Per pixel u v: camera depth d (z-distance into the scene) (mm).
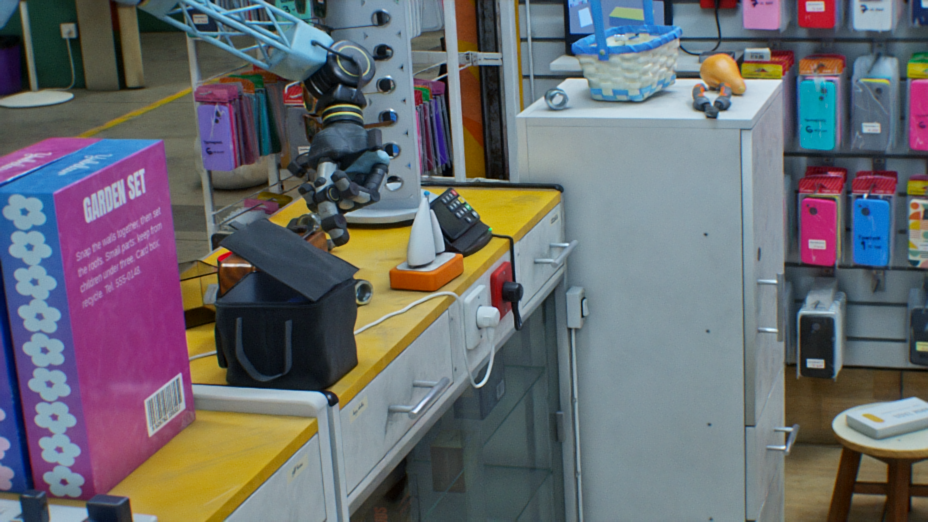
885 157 4293
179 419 2101
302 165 2681
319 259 2237
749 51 4040
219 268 2369
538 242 3017
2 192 1828
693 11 4315
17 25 10202
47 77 10252
